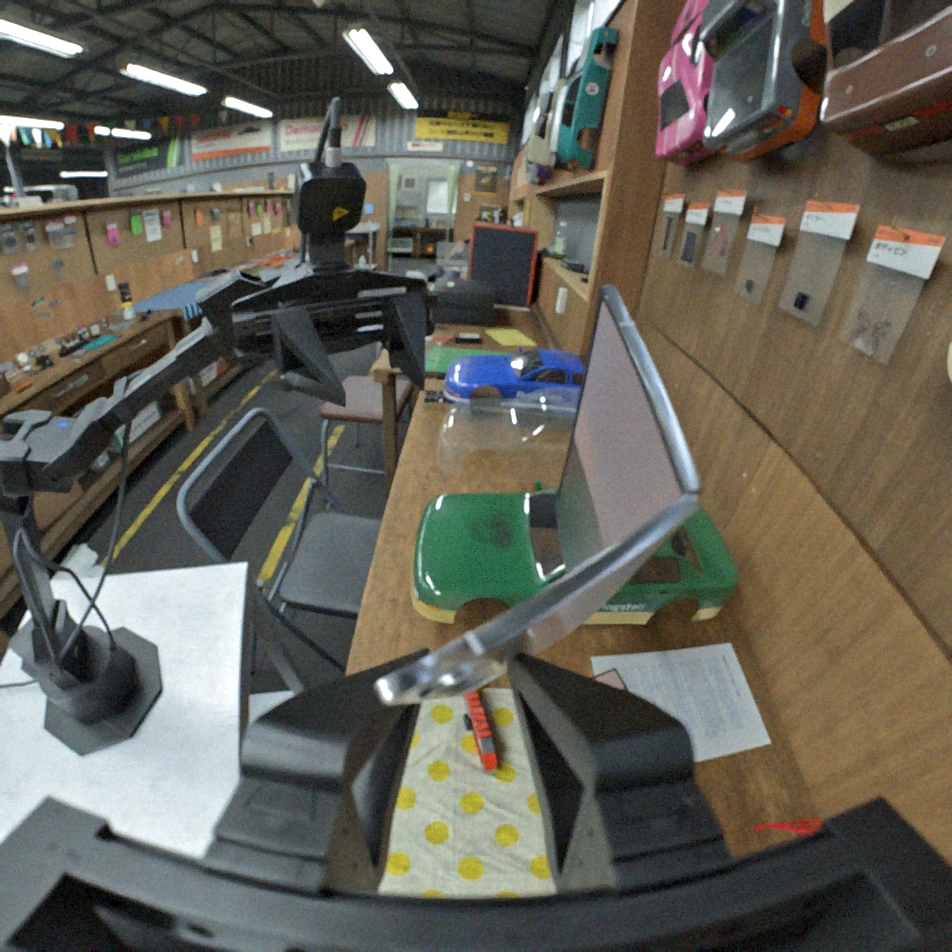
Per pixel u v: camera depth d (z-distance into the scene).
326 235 0.256
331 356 3.268
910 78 0.171
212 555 0.716
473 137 5.322
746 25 0.326
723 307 0.649
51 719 0.354
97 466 1.544
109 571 1.298
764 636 0.504
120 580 0.581
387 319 0.275
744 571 0.582
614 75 0.793
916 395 0.280
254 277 0.325
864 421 0.350
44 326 1.387
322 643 1.257
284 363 0.245
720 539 0.540
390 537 0.669
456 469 0.838
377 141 5.326
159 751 0.379
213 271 2.686
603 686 0.086
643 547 0.073
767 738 0.403
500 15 2.761
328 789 0.053
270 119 4.925
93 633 0.415
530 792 0.365
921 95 0.170
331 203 0.232
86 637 0.407
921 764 0.221
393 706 0.086
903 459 0.296
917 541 0.272
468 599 0.464
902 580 0.283
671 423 0.087
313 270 0.258
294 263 0.316
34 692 0.378
